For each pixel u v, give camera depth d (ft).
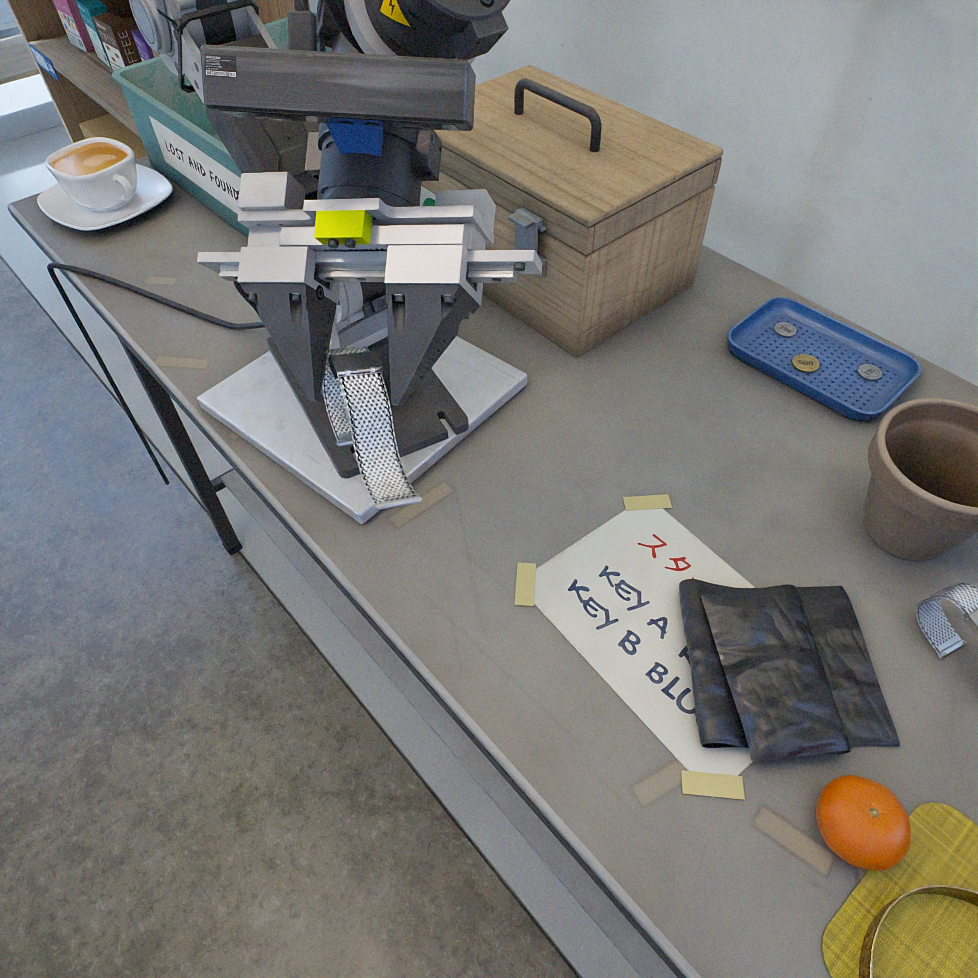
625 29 3.443
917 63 2.643
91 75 5.668
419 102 1.121
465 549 2.036
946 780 1.629
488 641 1.857
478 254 1.294
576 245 2.236
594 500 2.140
